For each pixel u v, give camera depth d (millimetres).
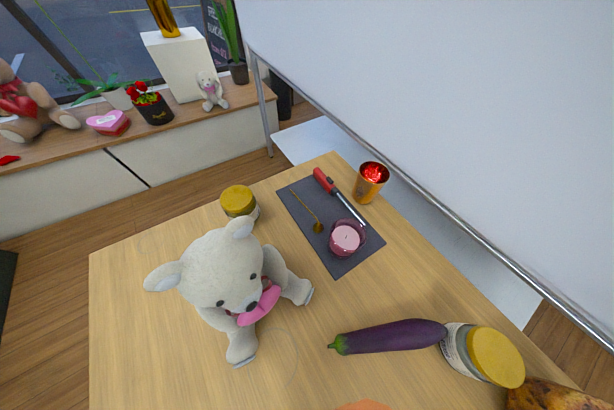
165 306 369
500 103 284
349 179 577
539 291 369
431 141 397
